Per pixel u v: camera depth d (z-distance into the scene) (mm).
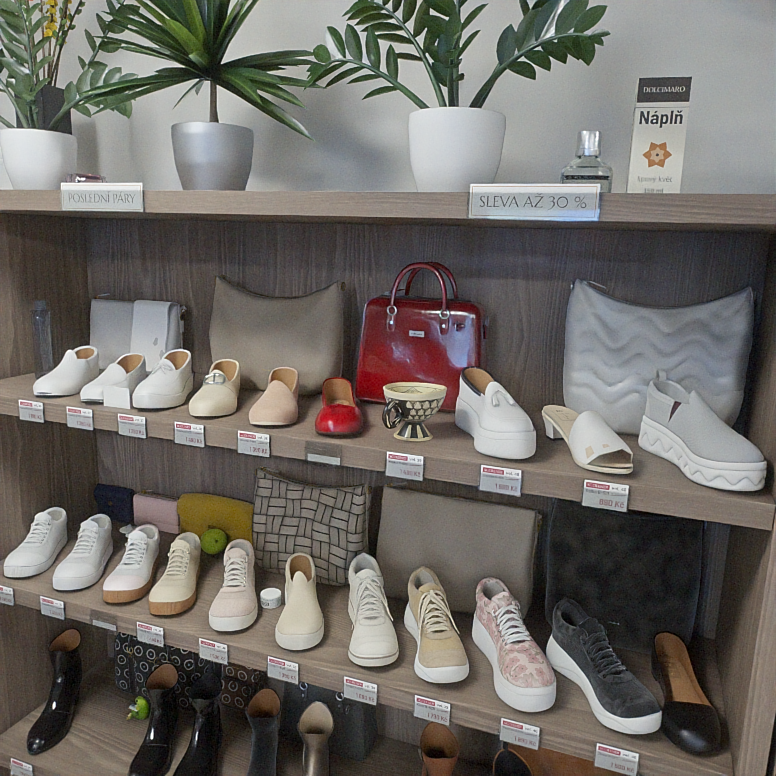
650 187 1139
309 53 1301
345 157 1618
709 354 1280
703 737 1132
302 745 1785
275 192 1192
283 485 1695
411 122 1193
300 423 1365
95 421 1429
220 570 1720
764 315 1293
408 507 1579
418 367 1487
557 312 1481
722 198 956
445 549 1534
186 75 1345
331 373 1583
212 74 1343
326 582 1659
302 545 1655
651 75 1367
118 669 1939
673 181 1129
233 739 1798
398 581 1585
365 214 1142
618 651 1428
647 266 1403
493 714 1225
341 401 1495
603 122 1412
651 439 1237
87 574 1606
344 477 1735
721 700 1282
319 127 1627
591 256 1437
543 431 1365
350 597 1519
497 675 1278
